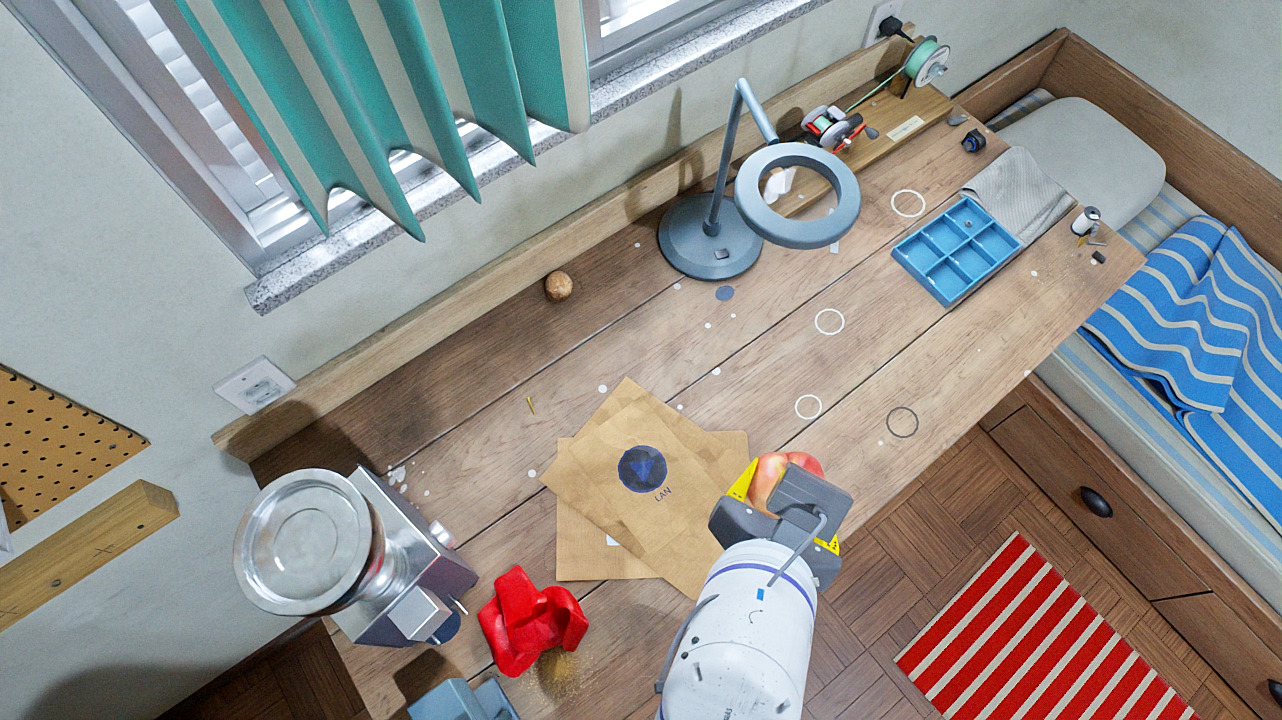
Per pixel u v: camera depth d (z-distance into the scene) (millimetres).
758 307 1061
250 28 482
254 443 929
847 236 1121
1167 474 1396
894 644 1614
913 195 1159
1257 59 1434
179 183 614
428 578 715
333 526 568
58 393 673
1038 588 1658
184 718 1549
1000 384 992
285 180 731
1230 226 1669
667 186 1122
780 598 517
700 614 515
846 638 1625
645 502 919
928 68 1149
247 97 485
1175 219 1675
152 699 1394
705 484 929
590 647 838
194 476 927
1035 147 1624
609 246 1119
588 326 1051
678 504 917
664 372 1013
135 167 558
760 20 928
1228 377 1353
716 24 924
